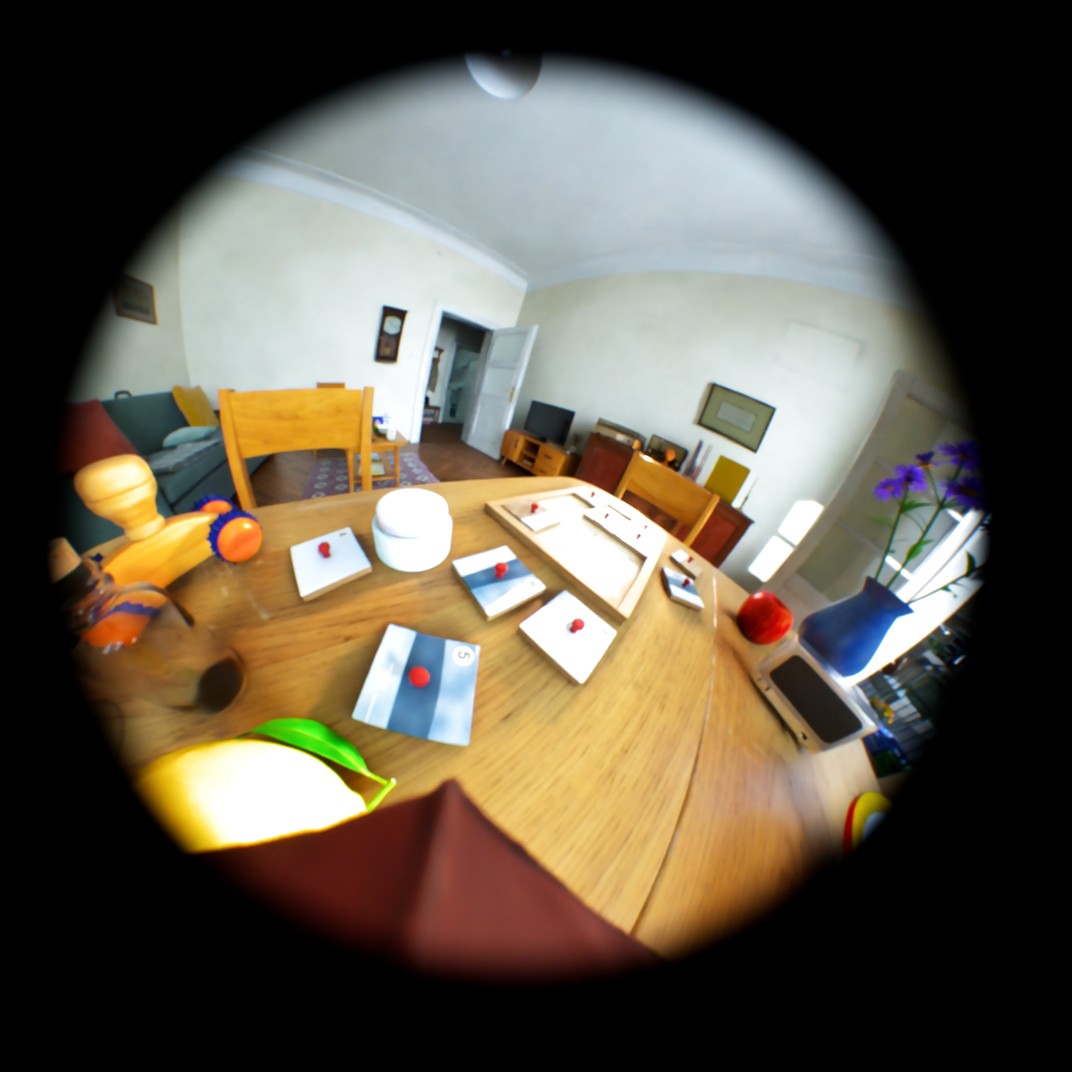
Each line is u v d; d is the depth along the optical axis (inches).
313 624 3.54
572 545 9.84
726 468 45.01
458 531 8.78
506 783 2.21
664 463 55.68
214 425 30.49
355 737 2.12
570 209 30.23
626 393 71.97
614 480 69.00
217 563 2.96
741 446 44.95
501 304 91.26
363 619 4.31
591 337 74.75
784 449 34.13
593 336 73.89
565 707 3.84
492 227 44.32
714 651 5.82
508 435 106.31
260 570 3.73
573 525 11.64
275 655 2.48
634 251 40.73
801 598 24.19
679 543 14.88
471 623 5.39
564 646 5.07
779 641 6.52
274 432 10.72
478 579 6.43
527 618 6.03
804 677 2.65
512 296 90.64
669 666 5.13
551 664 4.85
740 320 31.34
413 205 29.62
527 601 6.62
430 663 3.79
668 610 7.61
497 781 2.22
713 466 53.89
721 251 22.53
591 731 3.34
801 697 2.46
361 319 57.62
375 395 85.23
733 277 25.90
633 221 27.77
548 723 3.44
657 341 55.41
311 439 13.60
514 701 3.80
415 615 5.03
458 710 3.10
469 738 2.86
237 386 36.33
